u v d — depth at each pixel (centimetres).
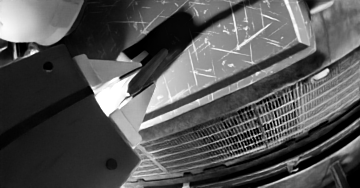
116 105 22.6
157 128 135.0
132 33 21.9
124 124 9.6
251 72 19.7
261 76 18.9
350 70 73.4
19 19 10.0
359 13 46.5
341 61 72.3
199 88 24.6
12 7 8.1
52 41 19.2
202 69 23.0
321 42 72.1
